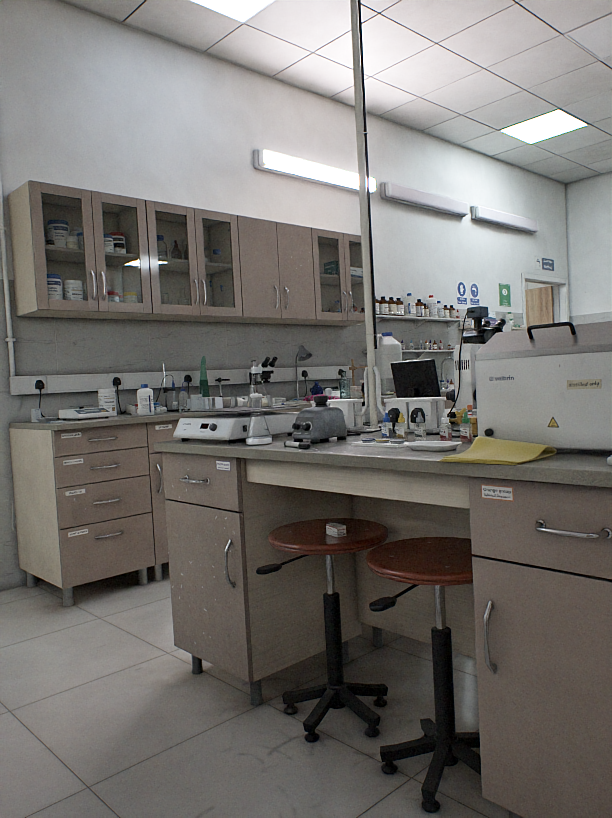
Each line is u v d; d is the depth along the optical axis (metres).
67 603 3.201
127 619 2.968
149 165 4.139
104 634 2.799
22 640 2.780
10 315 3.534
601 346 1.334
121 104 4.010
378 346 5.165
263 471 1.975
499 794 1.400
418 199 5.880
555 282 7.836
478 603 1.406
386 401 2.244
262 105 4.768
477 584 1.404
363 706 1.931
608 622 1.202
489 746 1.410
